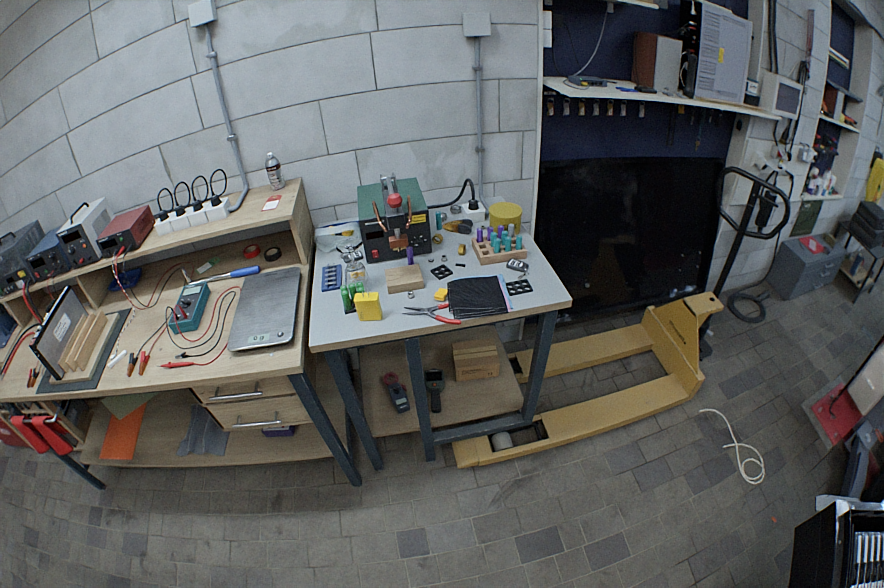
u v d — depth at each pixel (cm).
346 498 146.5
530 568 118.7
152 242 107.2
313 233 139.4
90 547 111.7
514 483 147.1
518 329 201.2
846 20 98.4
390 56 108.1
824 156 179.6
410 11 99.2
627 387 175.9
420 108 121.6
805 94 125.8
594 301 190.8
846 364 153.1
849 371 148.5
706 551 106.8
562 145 148.5
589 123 143.2
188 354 96.1
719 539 109.0
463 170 139.4
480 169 137.7
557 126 142.6
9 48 56.8
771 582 83.7
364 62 108.0
